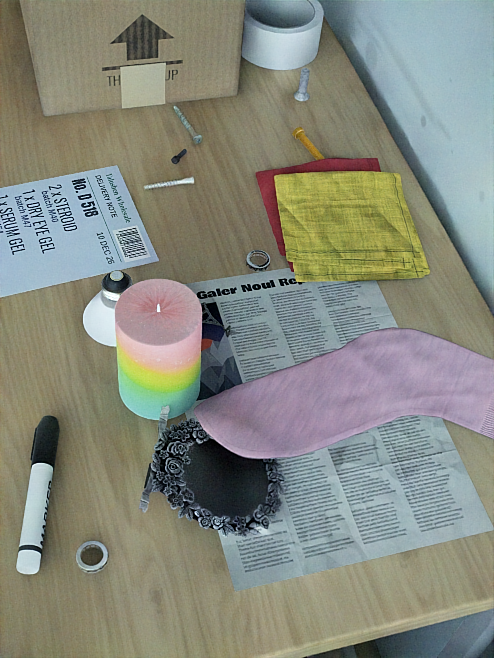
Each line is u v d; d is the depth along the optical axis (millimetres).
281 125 986
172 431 692
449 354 802
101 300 772
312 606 650
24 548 643
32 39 915
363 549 680
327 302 831
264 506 689
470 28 833
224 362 779
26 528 653
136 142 950
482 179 858
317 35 1042
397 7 973
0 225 859
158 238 866
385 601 656
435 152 943
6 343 774
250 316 814
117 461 711
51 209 877
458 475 727
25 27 1038
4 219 864
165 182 907
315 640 634
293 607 648
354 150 969
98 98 964
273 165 944
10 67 1014
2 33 1053
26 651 614
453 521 701
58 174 910
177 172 926
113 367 767
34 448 697
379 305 834
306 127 987
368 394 767
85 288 820
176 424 737
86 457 711
